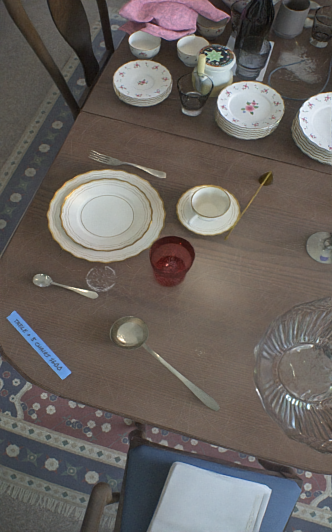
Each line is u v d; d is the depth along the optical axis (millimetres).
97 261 868
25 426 1477
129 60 1074
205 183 959
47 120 1896
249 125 942
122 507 1015
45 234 914
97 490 813
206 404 794
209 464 1033
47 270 887
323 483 1423
